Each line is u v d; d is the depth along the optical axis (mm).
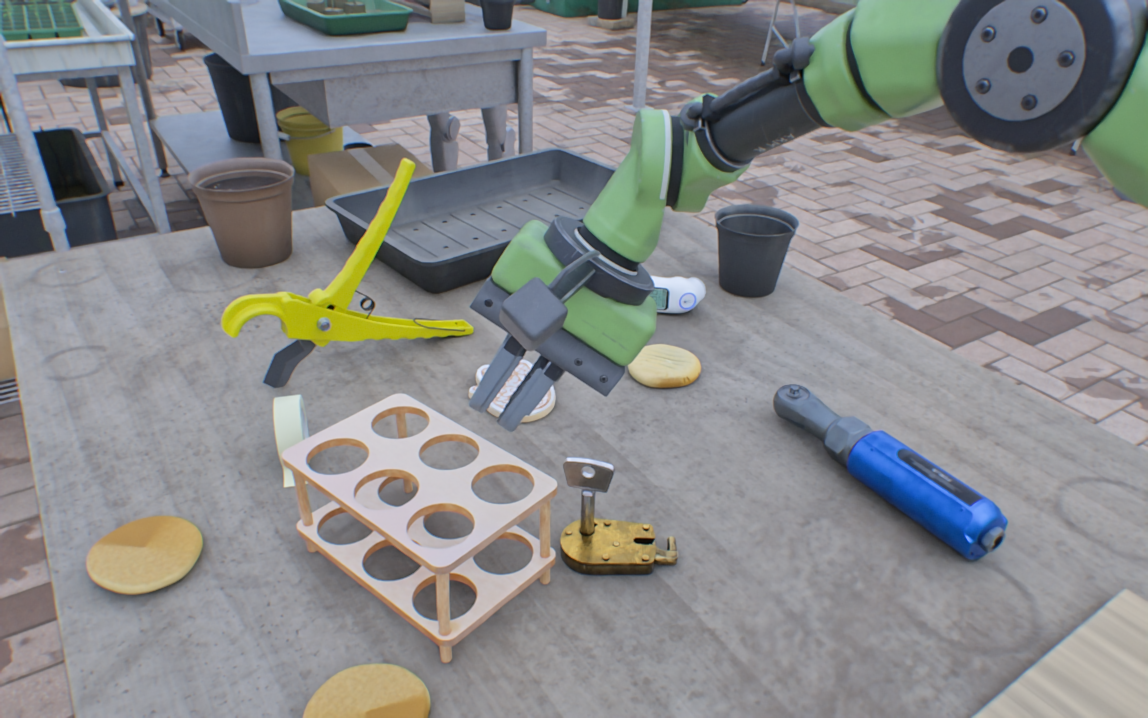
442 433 571
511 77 2109
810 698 501
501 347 502
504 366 494
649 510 640
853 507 651
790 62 366
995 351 2492
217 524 610
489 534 489
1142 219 3470
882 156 4089
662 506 644
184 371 782
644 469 682
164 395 747
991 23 287
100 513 615
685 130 436
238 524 611
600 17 6717
